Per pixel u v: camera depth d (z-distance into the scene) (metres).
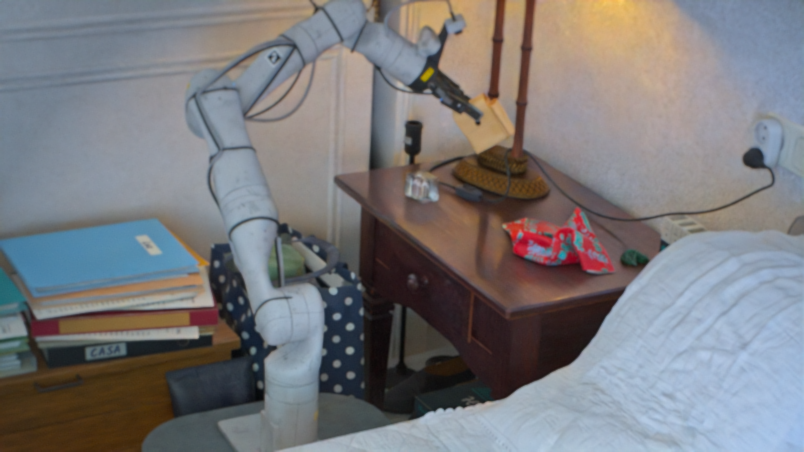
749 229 2.865
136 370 2.941
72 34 2.965
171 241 3.029
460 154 3.558
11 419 2.849
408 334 3.709
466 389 3.367
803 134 2.675
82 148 3.094
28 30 2.922
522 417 2.305
